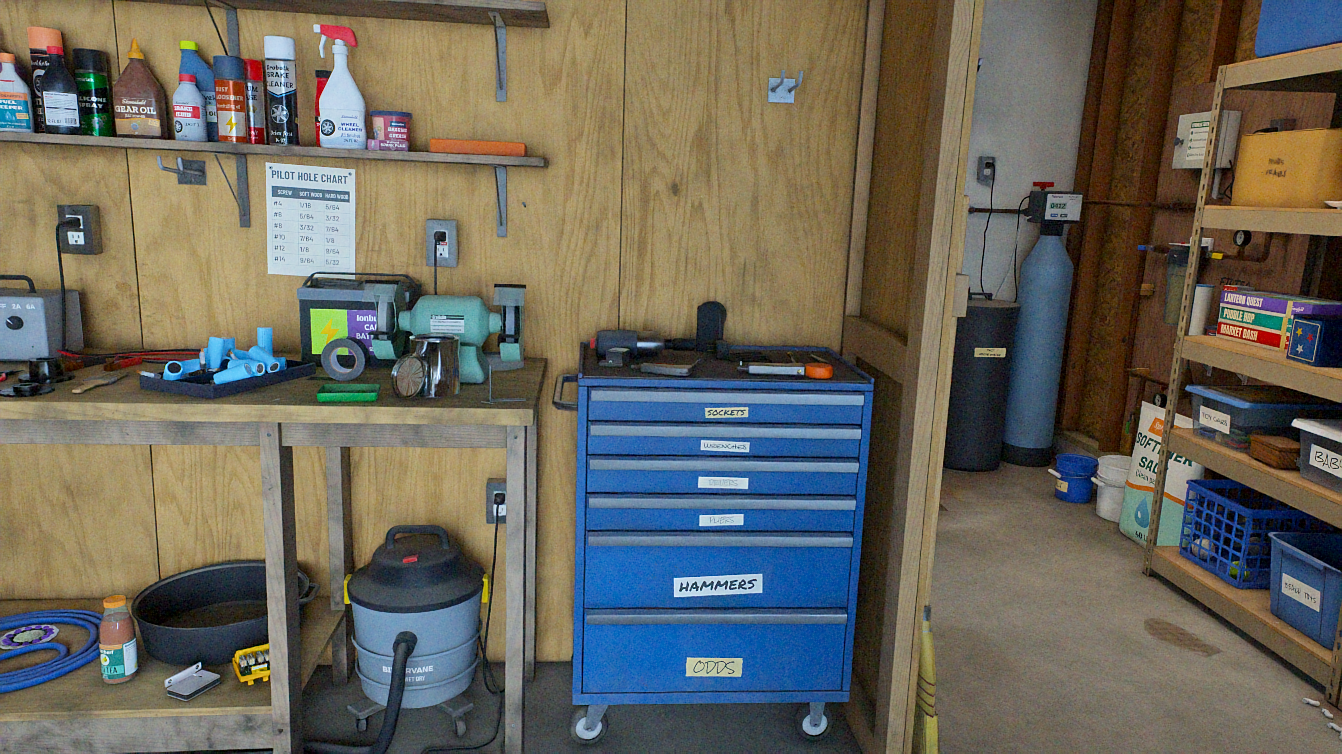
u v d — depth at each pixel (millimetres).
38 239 2378
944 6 1899
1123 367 4669
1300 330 2883
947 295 1966
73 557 2546
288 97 2168
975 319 4640
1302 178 2936
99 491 2517
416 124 2397
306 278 2450
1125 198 4752
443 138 2409
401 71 2369
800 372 2187
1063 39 4922
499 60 2311
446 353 2022
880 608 2354
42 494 2506
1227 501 3219
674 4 2391
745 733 2417
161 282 2423
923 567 2086
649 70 2418
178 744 2084
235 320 2457
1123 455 4697
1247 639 3073
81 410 1883
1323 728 2575
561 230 2481
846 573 2257
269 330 2246
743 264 2540
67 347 2293
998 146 5005
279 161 2387
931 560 2242
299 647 2138
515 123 2417
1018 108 4973
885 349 2223
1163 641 3029
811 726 2385
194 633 2192
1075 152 5046
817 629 2280
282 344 2479
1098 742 2451
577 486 2156
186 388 1966
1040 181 5062
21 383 1952
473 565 2465
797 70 2450
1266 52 3112
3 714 2026
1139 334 4420
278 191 2401
